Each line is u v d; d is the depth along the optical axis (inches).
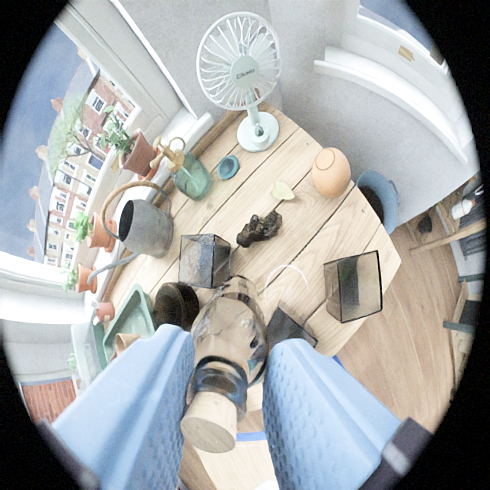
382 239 7.76
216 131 14.44
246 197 12.46
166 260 14.48
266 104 13.69
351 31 6.39
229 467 8.33
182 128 14.23
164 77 11.24
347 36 7.14
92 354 15.56
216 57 6.52
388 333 24.23
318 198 10.30
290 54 11.07
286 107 18.58
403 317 22.55
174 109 14.85
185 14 5.32
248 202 12.31
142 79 9.79
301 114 18.36
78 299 19.45
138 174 13.65
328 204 9.94
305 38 8.53
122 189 8.78
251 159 12.98
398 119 8.17
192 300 11.26
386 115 9.30
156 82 11.07
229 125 14.82
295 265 10.15
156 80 10.90
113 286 18.18
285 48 10.65
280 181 11.33
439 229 17.76
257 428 32.33
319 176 8.44
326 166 7.83
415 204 14.32
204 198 14.02
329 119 16.26
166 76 10.64
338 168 7.34
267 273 10.77
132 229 10.17
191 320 10.71
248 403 9.16
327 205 9.96
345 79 9.34
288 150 11.85
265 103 13.76
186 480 31.54
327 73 10.11
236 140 14.02
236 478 7.60
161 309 9.36
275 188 11.57
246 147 12.80
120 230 11.43
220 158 14.27
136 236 10.56
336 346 7.91
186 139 13.47
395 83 5.90
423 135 6.02
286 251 10.56
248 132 12.31
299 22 7.23
